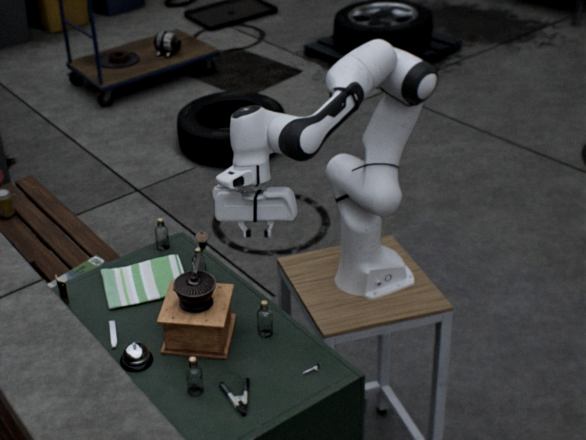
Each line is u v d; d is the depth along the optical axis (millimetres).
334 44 5823
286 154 2001
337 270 2604
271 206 2067
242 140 2011
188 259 2527
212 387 2069
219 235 4145
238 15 6740
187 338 2152
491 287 3637
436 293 2473
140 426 1903
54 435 1906
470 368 3249
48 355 2133
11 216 3614
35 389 2035
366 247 2424
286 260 2671
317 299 2495
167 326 2147
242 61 5958
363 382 2074
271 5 6768
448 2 6516
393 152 2297
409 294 2479
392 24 5561
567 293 3567
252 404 2011
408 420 2881
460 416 3056
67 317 2253
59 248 3385
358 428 2137
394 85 2186
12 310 2301
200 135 4668
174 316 2138
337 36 5697
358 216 2410
